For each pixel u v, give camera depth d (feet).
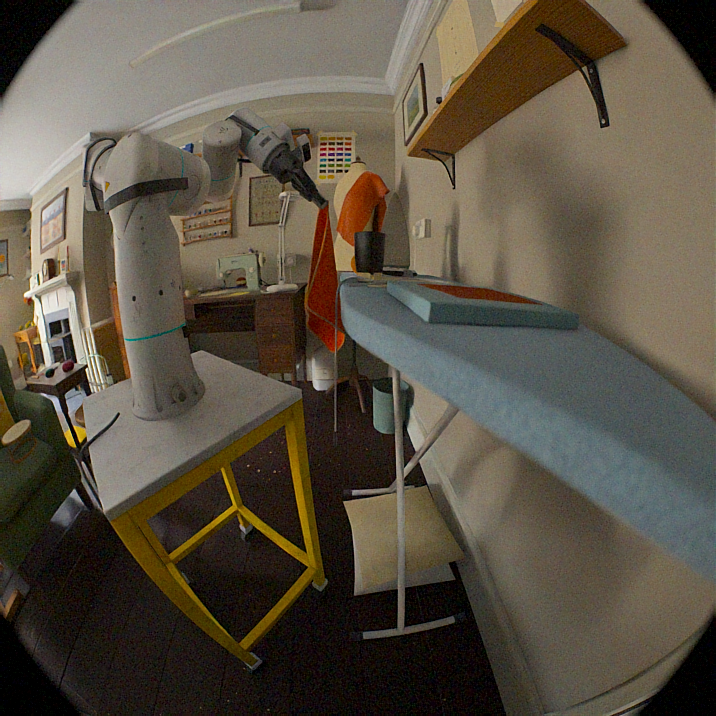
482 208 2.234
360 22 2.732
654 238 0.568
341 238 5.195
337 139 5.553
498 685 1.027
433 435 1.887
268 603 2.051
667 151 0.321
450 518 2.903
